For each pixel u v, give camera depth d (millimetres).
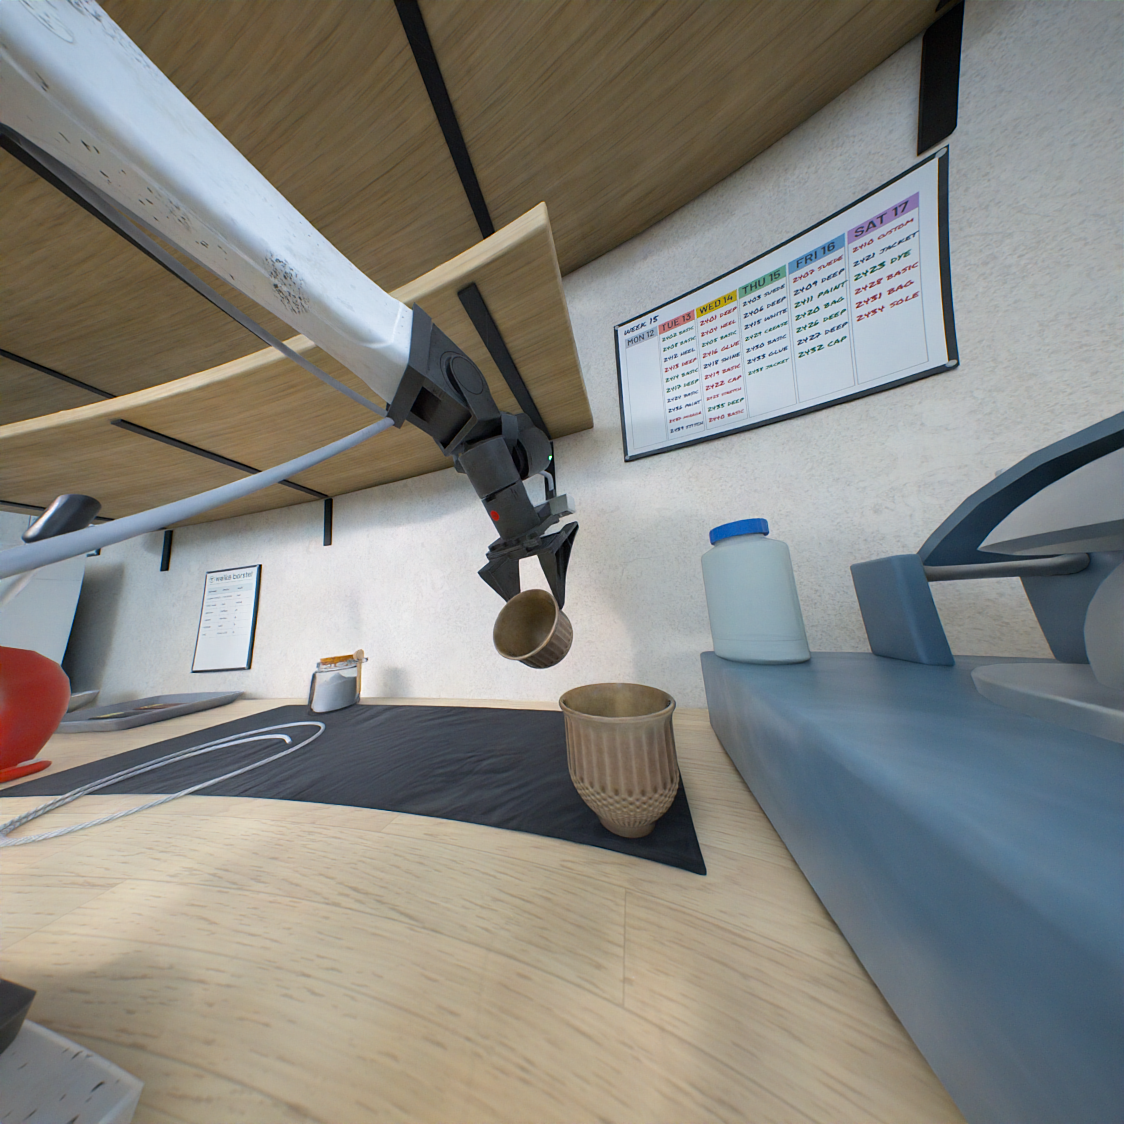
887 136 449
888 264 422
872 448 404
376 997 134
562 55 412
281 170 486
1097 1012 65
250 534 848
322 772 316
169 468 631
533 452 333
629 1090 108
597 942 141
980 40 435
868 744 113
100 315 693
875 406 409
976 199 412
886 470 397
